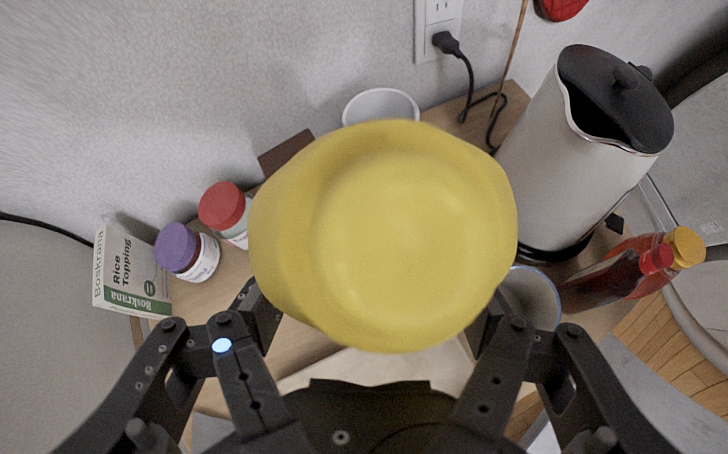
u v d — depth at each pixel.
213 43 0.227
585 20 0.370
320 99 0.354
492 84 0.467
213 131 0.318
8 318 0.198
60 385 0.208
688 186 0.657
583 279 0.251
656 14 0.416
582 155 0.181
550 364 0.077
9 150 0.184
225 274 0.379
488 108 0.430
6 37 0.140
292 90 0.322
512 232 0.075
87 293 0.291
